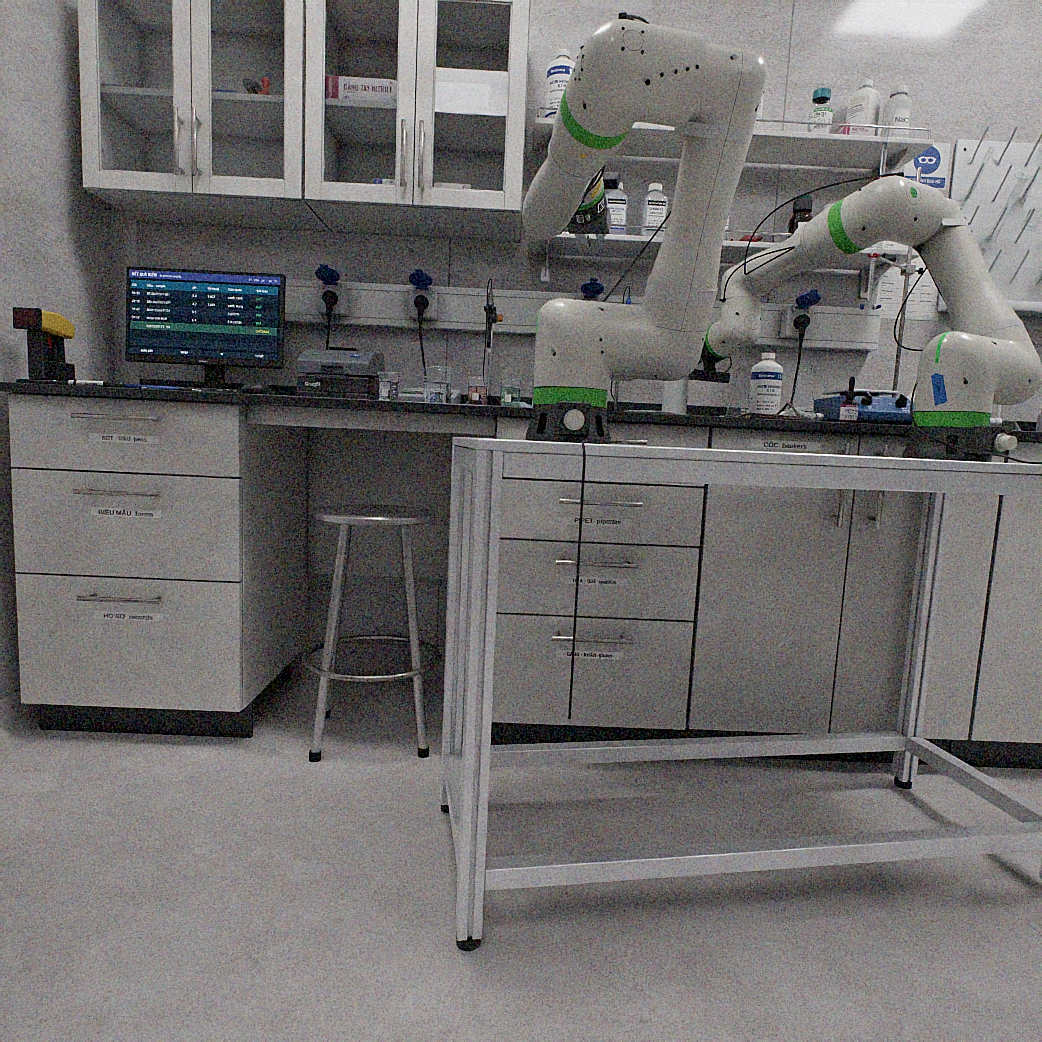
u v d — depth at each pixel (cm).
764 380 205.4
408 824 146.8
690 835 147.6
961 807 164.9
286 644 210.1
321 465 223.6
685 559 172.1
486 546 104.0
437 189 190.3
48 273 187.5
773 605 173.8
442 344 225.6
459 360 226.2
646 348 121.3
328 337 212.8
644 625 174.0
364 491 224.8
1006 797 143.0
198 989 101.4
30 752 170.3
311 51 185.6
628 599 173.2
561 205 134.3
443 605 236.1
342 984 103.6
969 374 132.6
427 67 186.4
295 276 222.4
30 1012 96.2
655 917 121.5
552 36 214.6
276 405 170.4
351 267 222.3
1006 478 118.2
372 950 110.7
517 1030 97.0
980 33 215.9
